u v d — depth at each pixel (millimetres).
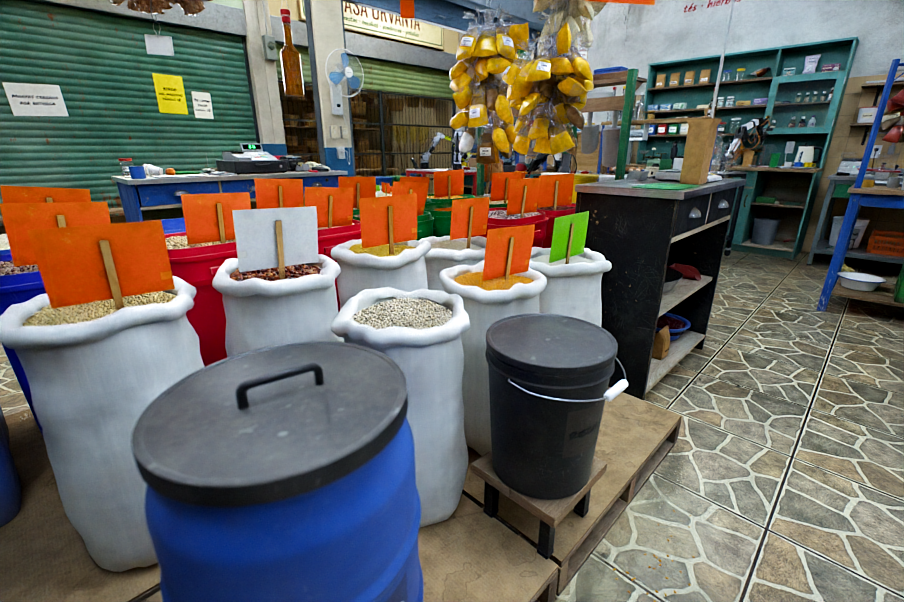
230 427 565
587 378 910
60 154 4604
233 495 469
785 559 1209
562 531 1148
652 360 2127
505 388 972
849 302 3214
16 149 4367
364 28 6562
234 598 511
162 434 552
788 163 4324
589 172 4240
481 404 1333
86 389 863
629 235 1734
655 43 5326
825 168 4496
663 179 2039
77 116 4638
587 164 4313
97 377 866
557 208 2199
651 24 5308
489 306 1228
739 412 1878
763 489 1455
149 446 530
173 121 5238
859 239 4161
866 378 2156
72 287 843
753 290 3483
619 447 1470
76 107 4608
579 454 996
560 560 1068
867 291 2994
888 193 2657
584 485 1069
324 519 520
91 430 887
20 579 1023
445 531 1148
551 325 1099
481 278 1391
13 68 4229
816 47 4271
